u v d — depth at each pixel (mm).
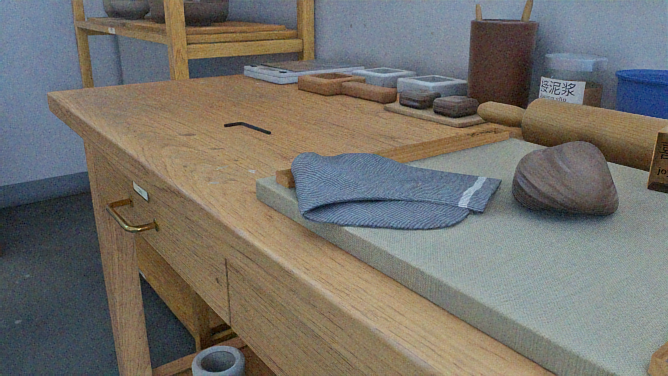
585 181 363
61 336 1622
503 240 353
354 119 771
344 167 458
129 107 844
